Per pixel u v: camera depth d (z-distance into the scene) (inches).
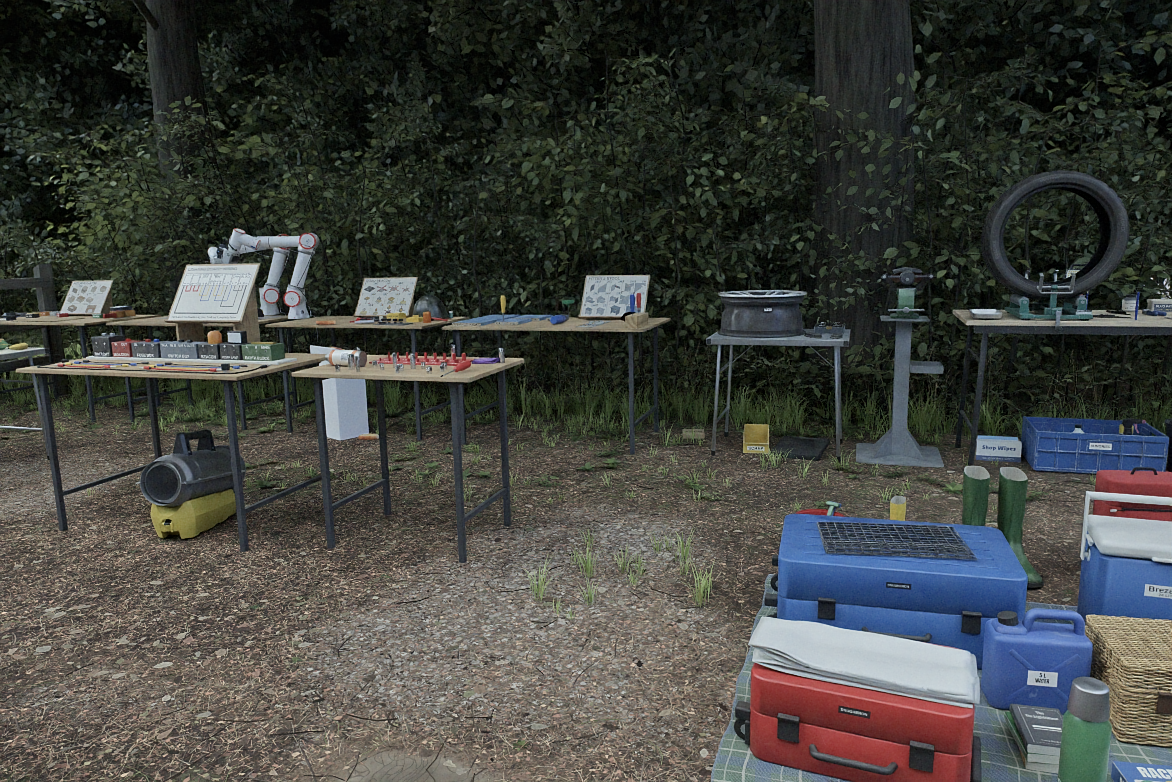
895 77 207.36
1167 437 164.97
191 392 265.71
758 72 251.54
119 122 457.69
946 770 71.87
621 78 234.80
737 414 219.37
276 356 144.25
